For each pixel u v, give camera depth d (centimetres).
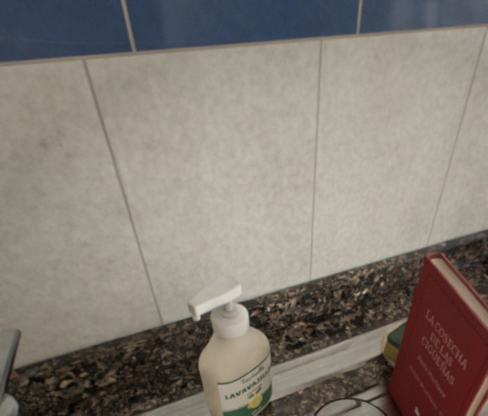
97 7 30.2
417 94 46.9
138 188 39.8
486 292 67.2
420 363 44.8
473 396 37.3
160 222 43.0
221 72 36.6
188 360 55.0
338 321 61.1
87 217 39.4
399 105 46.8
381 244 60.4
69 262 41.4
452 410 41.0
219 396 44.0
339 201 51.8
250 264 51.9
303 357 55.9
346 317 61.8
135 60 33.3
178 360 54.4
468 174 59.1
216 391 43.4
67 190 37.1
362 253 59.8
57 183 36.4
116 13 30.8
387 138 48.9
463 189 60.7
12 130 32.6
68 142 34.8
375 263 61.5
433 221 62.2
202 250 47.4
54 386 48.1
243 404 46.2
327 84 41.6
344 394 53.1
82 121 34.3
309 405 51.8
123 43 32.2
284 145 43.7
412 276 65.6
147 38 32.6
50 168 35.5
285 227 50.6
